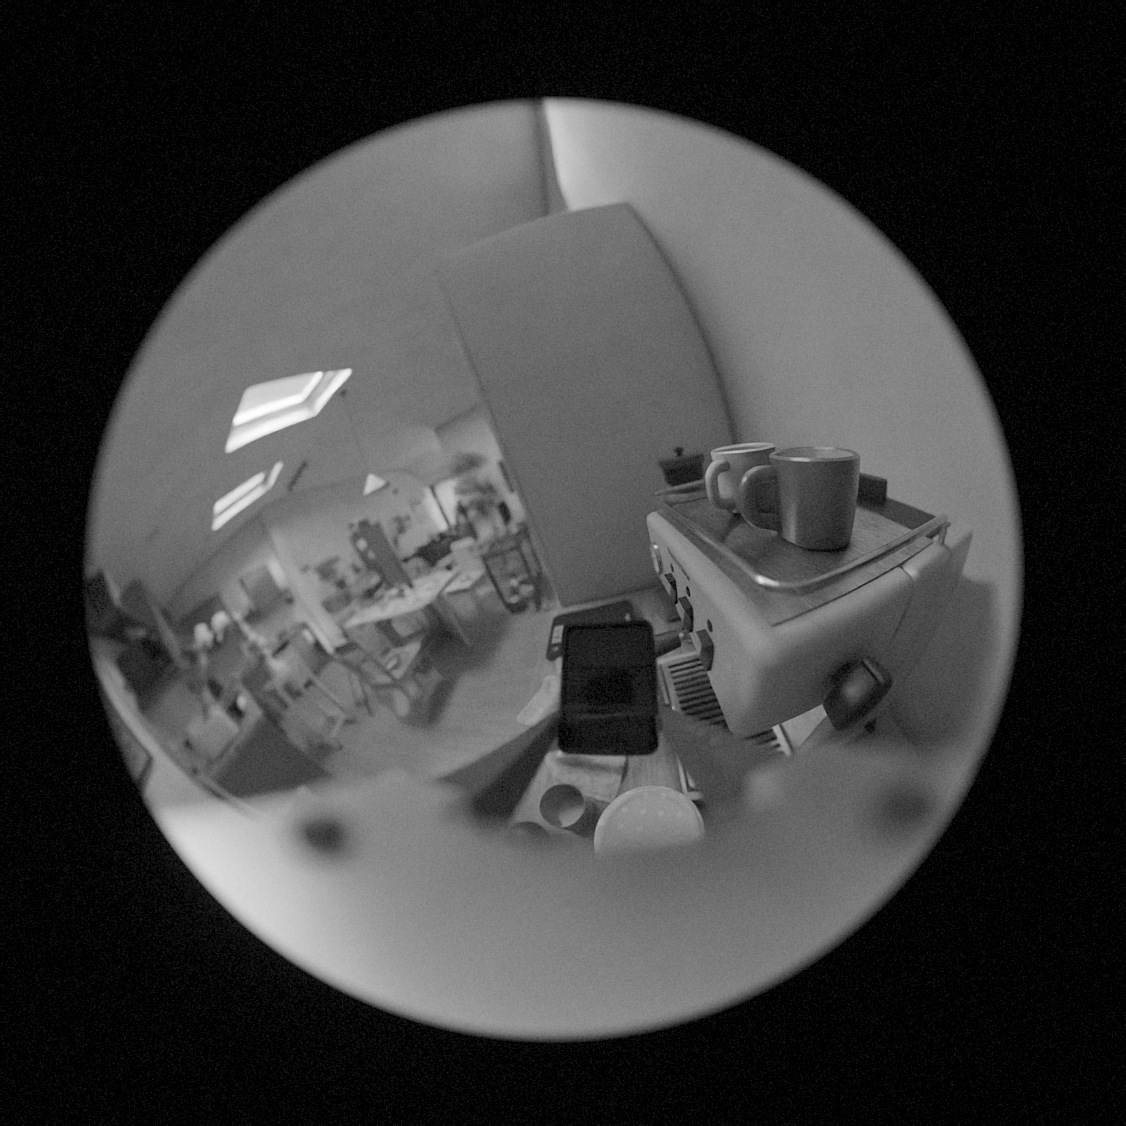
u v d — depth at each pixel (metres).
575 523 0.607
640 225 0.200
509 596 2.755
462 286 0.338
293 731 1.578
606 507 0.578
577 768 0.280
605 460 0.527
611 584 0.672
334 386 1.450
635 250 0.252
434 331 1.621
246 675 1.534
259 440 1.058
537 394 0.474
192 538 0.802
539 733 0.077
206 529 1.020
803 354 0.150
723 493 0.181
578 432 0.506
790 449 0.108
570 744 0.091
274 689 1.025
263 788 0.385
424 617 3.421
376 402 2.386
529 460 0.549
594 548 0.630
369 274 0.479
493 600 3.119
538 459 0.545
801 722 0.142
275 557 2.697
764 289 0.129
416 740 1.367
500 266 0.308
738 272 0.142
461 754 1.208
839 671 0.063
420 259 0.571
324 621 3.396
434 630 2.909
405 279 0.686
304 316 0.440
